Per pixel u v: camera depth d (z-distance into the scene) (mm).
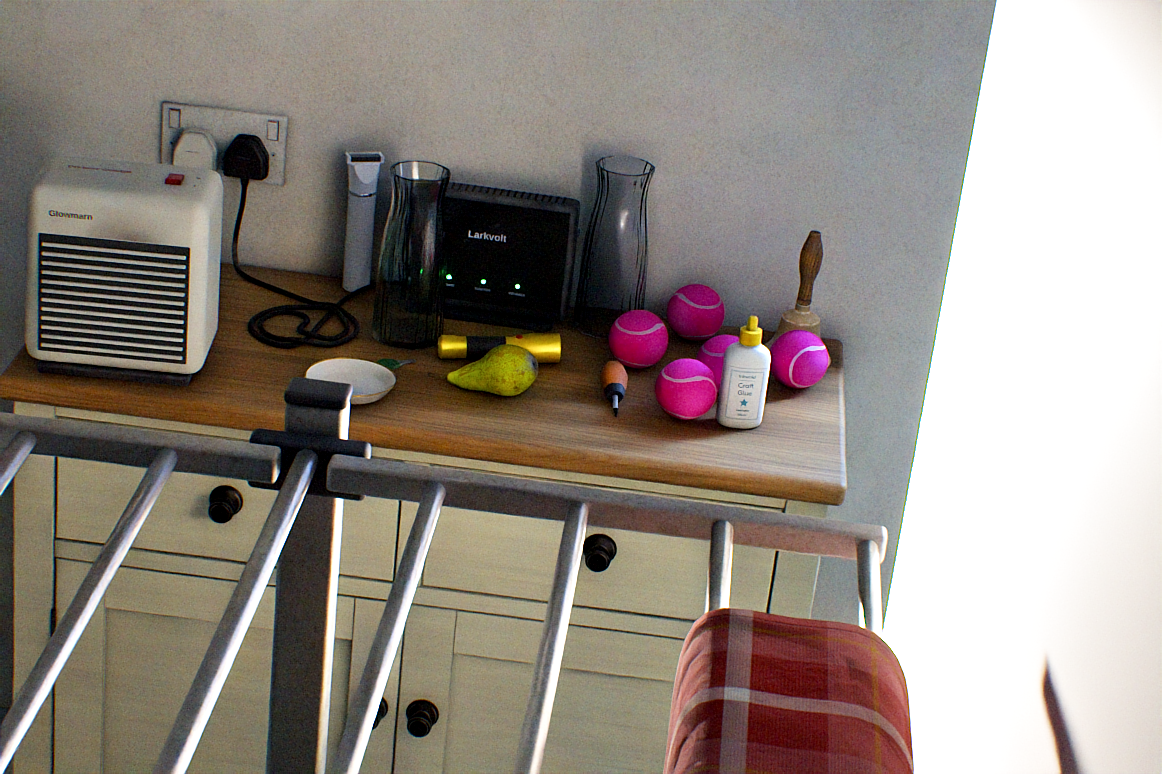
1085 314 1191
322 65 2791
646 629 2622
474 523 2587
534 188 2830
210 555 2633
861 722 1149
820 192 2800
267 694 2711
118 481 2605
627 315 2709
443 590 2625
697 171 2803
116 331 2537
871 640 1225
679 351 2787
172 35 2792
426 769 2724
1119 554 1027
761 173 2797
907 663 1768
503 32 2755
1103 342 1131
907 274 2833
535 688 1157
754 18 2722
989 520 1435
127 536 1254
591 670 2651
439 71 2781
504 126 2802
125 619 2687
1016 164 1522
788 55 2736
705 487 2527
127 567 2651
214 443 1352
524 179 2827
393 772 2730
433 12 2752
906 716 1200
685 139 2788
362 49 2778
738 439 2588
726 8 2720
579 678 2665
